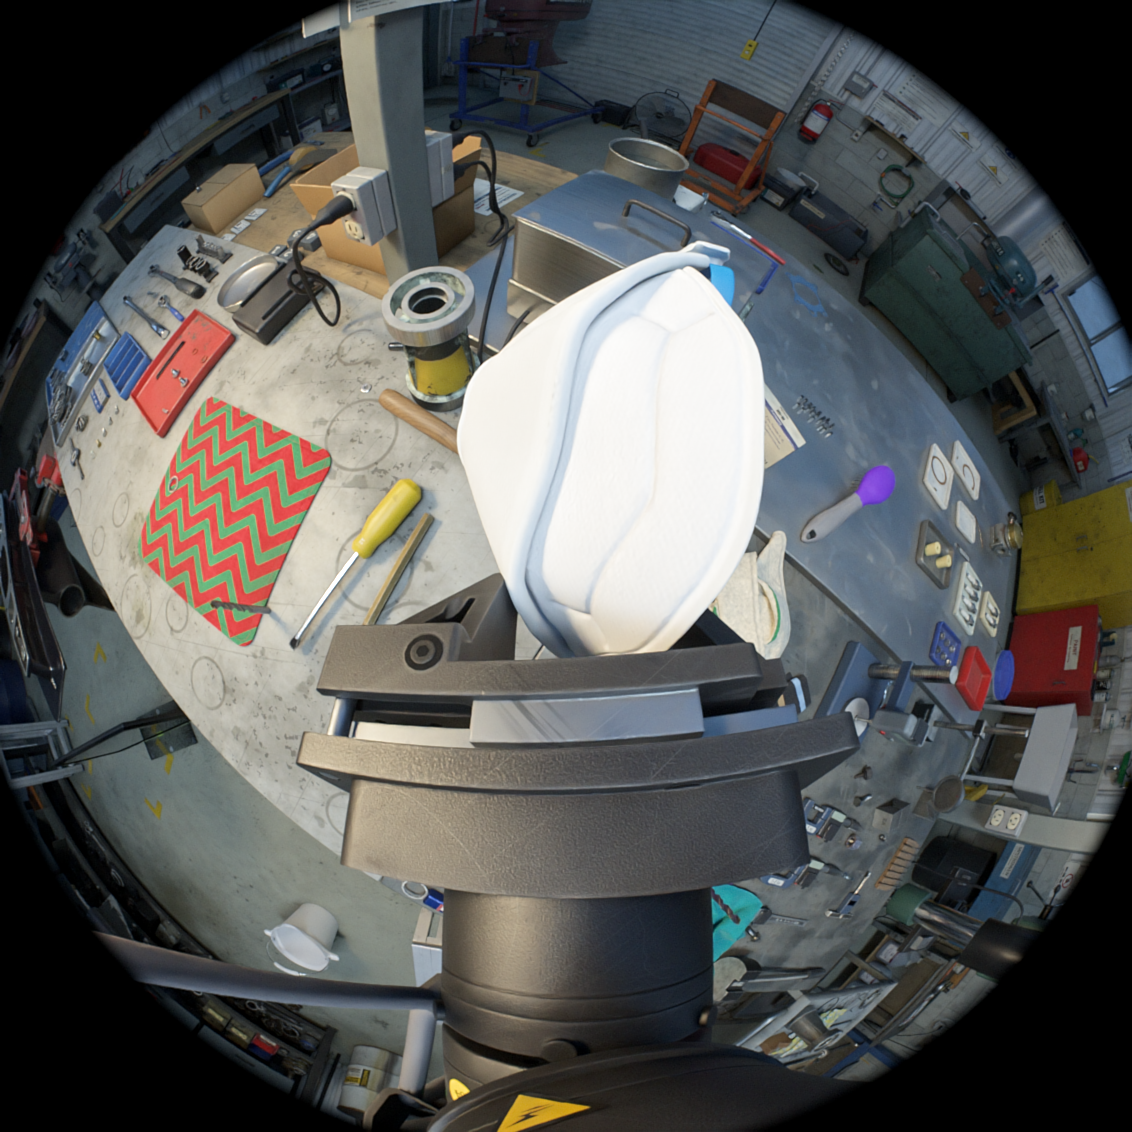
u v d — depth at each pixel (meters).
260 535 0.467
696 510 0.083
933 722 0.511
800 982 0.451
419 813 0.061
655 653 0.074
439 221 0.585
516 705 0.073
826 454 0.606
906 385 0.687
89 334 0.425
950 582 0.623
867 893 0.502
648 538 0.091
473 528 0.512
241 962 0.867
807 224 2.007
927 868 0.512
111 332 0.446
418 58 0.147
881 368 0.677
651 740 0.067
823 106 1.037
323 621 0.469
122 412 0.444
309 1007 0.880
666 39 1.033
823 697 0.543
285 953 0.797
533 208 0.370
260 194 0.647
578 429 0.105
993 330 1.240
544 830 0.058
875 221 1.784
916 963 0.920
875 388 0.660
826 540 0.580
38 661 0.258
